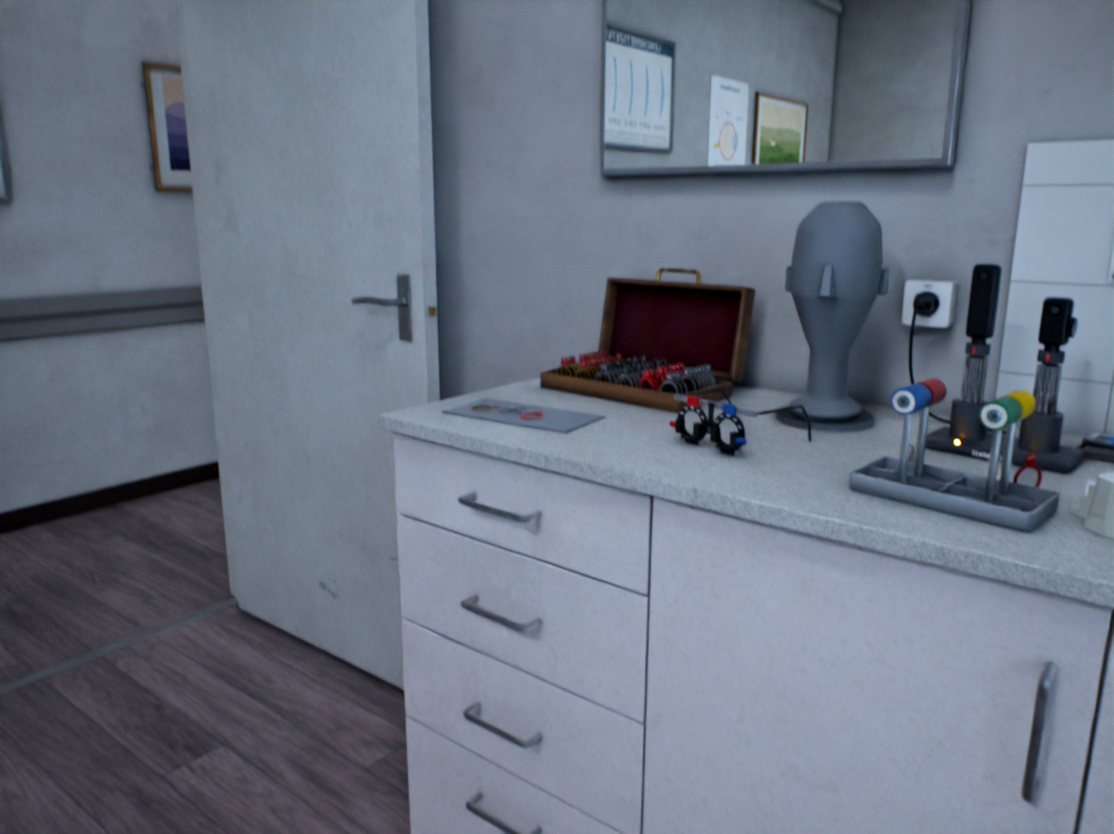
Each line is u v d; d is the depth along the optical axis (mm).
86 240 3370
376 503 2134
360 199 1963
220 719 2092
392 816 1759
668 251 1664
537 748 1303
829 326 1257
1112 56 1170
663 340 1626
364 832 1714
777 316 1546
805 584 968
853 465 1108
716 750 1089
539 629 1253
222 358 2452
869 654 934
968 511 914
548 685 1262
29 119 3154
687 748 1118
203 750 1972
